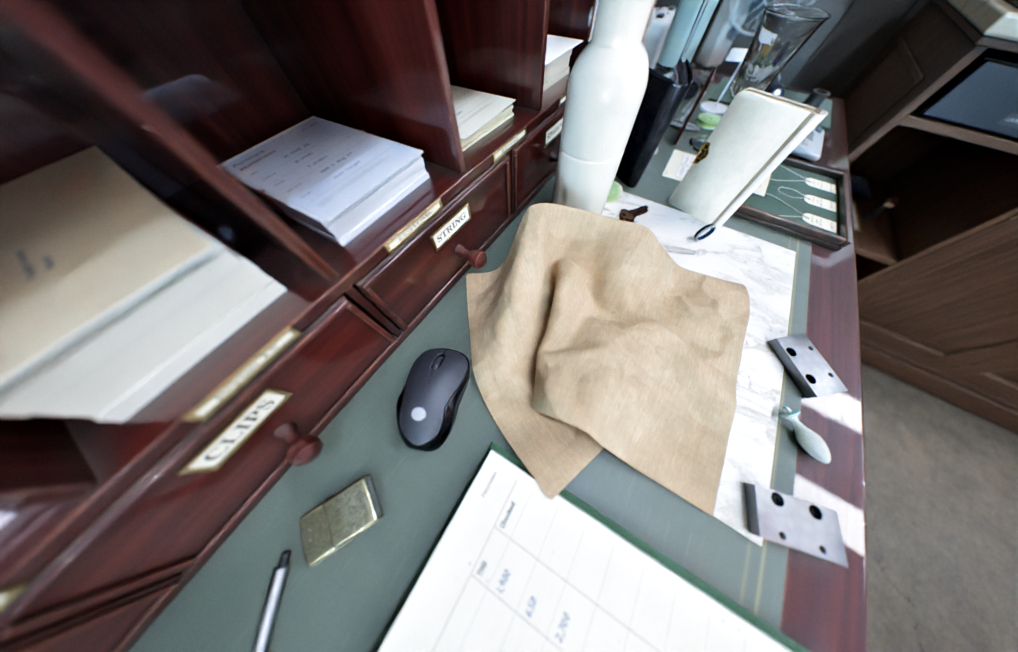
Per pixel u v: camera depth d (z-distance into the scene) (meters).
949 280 0.682
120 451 0.117
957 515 0.763
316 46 0.188
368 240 0.179
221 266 0.127
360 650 0.157
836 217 0.327
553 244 0.280
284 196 0.170
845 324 0.258
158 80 0.182
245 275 0.139
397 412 0.200
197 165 0.091
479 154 0.230
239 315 0.144
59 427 0.119
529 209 0.240
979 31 0.418
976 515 0.761
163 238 0.114
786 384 0.230
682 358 0.230
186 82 0.192
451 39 0.258
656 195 0.364
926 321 0.784
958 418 0.898
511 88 0.266
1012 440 0.858
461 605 0.153
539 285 0.239
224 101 0.213
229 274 0.133
